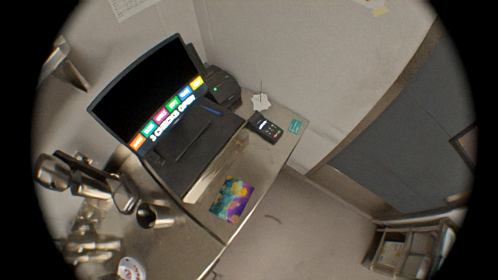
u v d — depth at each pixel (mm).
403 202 730
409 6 138
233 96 764
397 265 583
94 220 473
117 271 348
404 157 525
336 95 554
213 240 501
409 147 470
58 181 182
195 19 605
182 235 503
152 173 678
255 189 598
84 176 304
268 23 466
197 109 654
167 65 369
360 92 465
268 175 624
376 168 731
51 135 232
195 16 591
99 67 345
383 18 220
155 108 390
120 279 318
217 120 622
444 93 216
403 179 613
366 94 452
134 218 517
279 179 1517
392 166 624
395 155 564
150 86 353
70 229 334
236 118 625
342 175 1041
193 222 532
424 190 515
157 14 424
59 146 280
